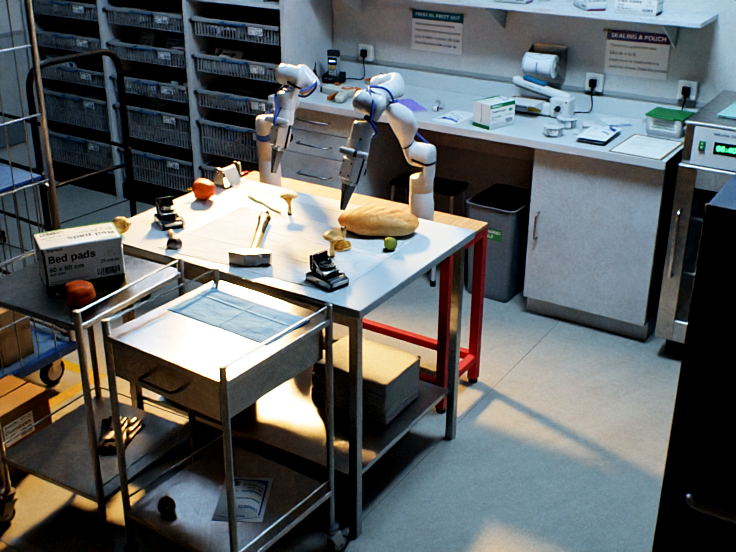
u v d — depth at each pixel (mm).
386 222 3273
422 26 5079
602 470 3512
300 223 3428
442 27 5018
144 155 5895
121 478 2836
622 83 4613
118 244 2935
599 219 4283
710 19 4178
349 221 3299
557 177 4323
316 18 5232
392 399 3390
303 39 5173
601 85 4628
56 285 2895
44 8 5966
